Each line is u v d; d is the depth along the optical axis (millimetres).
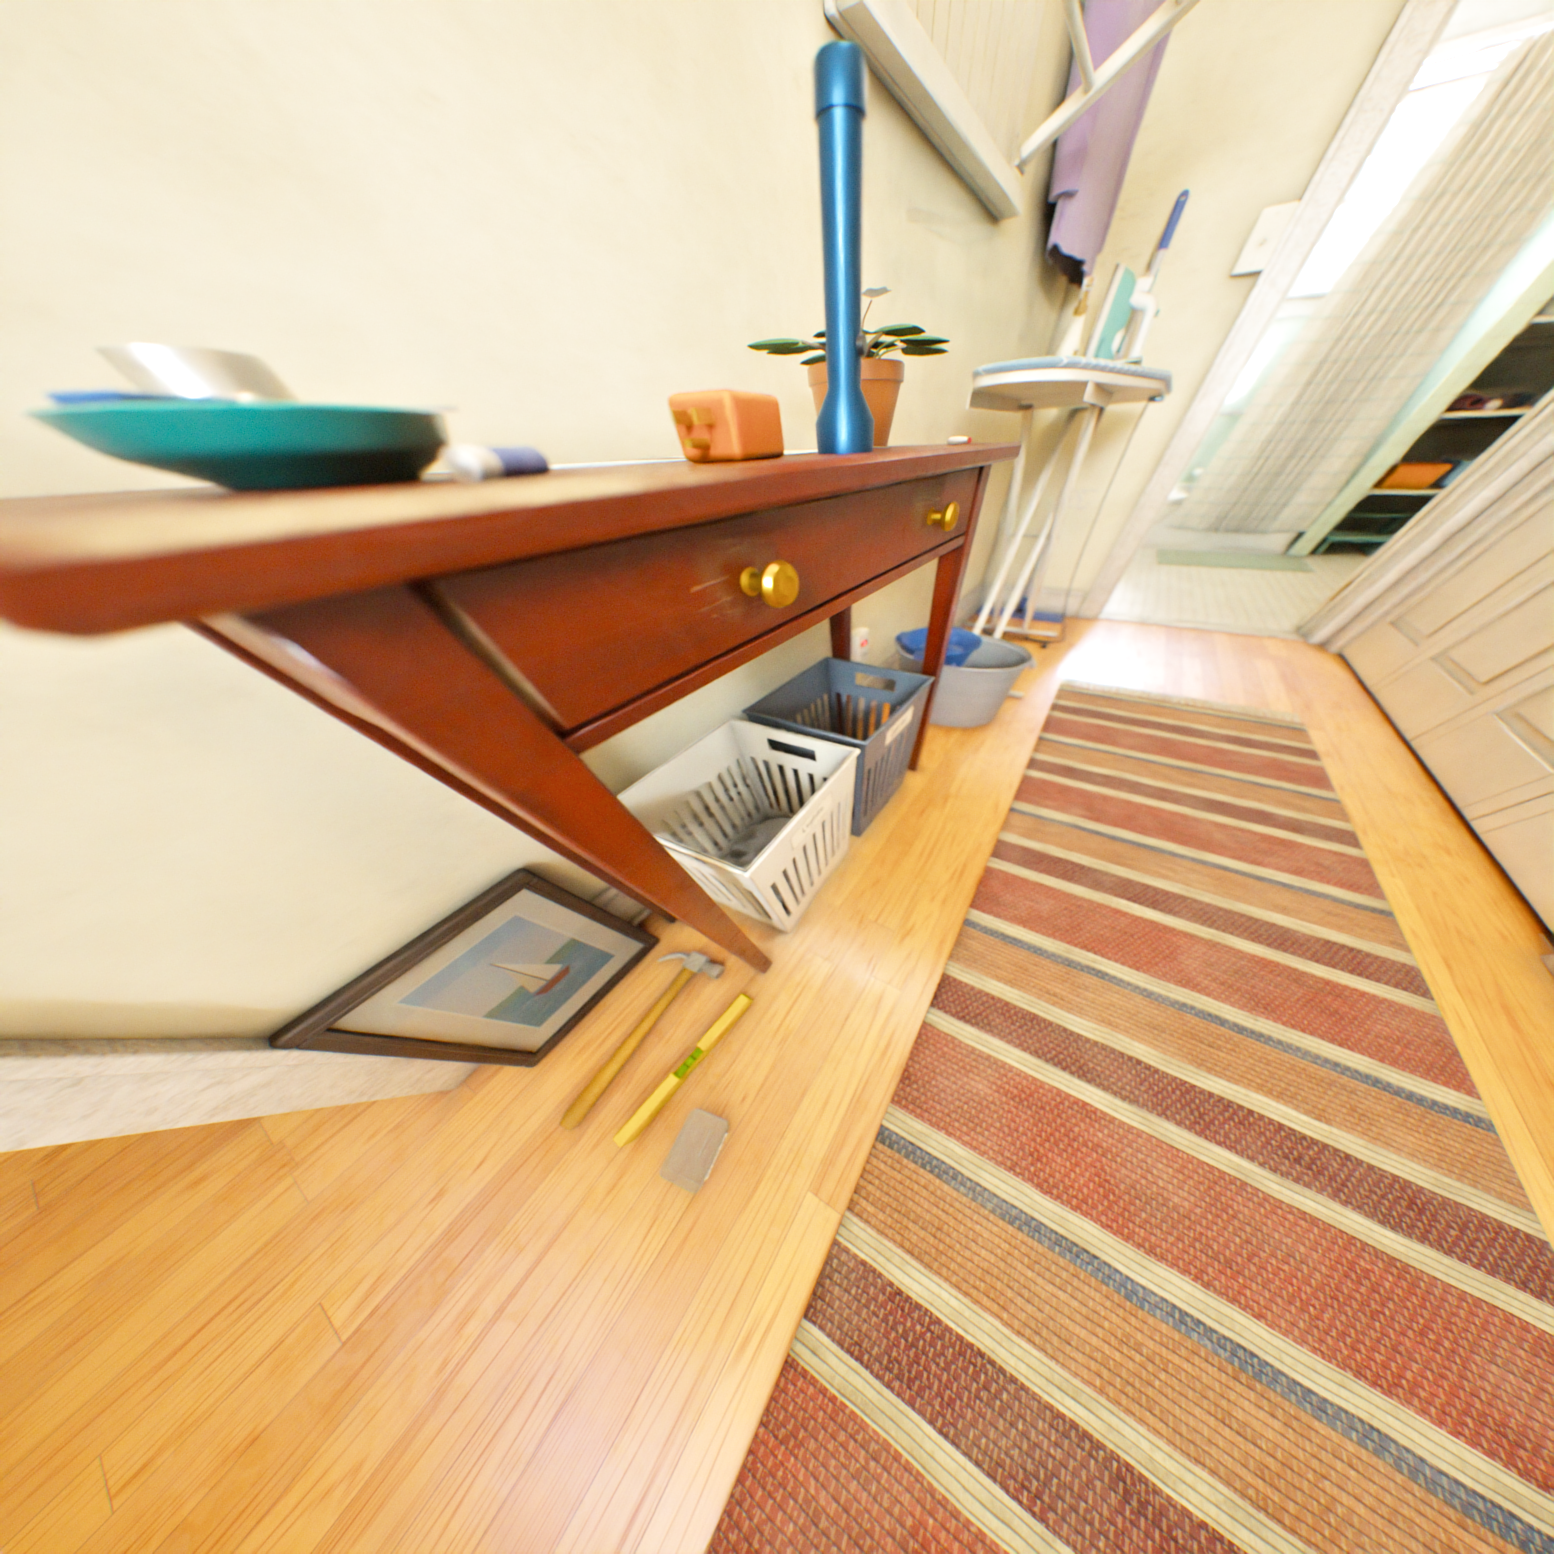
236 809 288
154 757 251
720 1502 329
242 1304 415
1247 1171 461
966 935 690
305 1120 529
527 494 112
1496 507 1118
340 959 383
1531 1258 407
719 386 446
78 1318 411
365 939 394
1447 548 1209
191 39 179
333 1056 394
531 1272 424
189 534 74
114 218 181
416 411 144
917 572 1184
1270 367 2468
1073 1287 403
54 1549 323
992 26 526
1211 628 1702
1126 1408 352
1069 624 1804
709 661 244
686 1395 366
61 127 167
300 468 135
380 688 121
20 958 243
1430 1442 336
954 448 334
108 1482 344
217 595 78
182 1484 342
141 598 72
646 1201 462
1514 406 2088
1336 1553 304
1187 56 876
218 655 254
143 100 176
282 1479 342
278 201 209
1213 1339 377
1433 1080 519
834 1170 476
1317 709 1204
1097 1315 389
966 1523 317
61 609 67
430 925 441
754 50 344
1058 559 1732
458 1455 348
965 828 885
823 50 172
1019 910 723
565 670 168
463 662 135
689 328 396
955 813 921
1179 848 818
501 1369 380
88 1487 342
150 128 180
